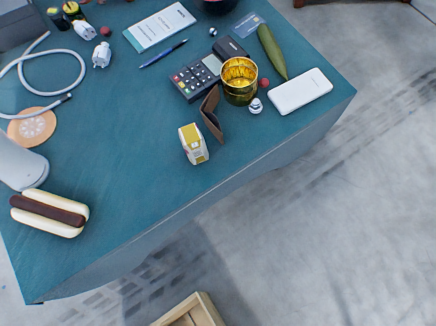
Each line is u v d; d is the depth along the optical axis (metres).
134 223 0.623
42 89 0.758
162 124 0.718
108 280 0.865
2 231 0.616
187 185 0.657
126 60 0.797
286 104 0.723
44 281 0.578
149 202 0.641
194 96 0.725
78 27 0.799
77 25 0.801
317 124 0.791
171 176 0.665
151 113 0.731
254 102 0.699
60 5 0.878
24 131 0.705
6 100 0.745
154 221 0.625
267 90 0.759
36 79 0.771
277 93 0.736
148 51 0.809
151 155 0.685
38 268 0.587
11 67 0.786
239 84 0.763
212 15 0.864
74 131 0.710
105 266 0.673
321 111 0.734
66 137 0.704
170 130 0.712
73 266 0.589
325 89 0.741
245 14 0.865
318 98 0.749
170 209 0.635
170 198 0.645
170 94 0.753
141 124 0.718
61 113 0.730
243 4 0.882
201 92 0.731
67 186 0.655
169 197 0.646
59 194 0.648
